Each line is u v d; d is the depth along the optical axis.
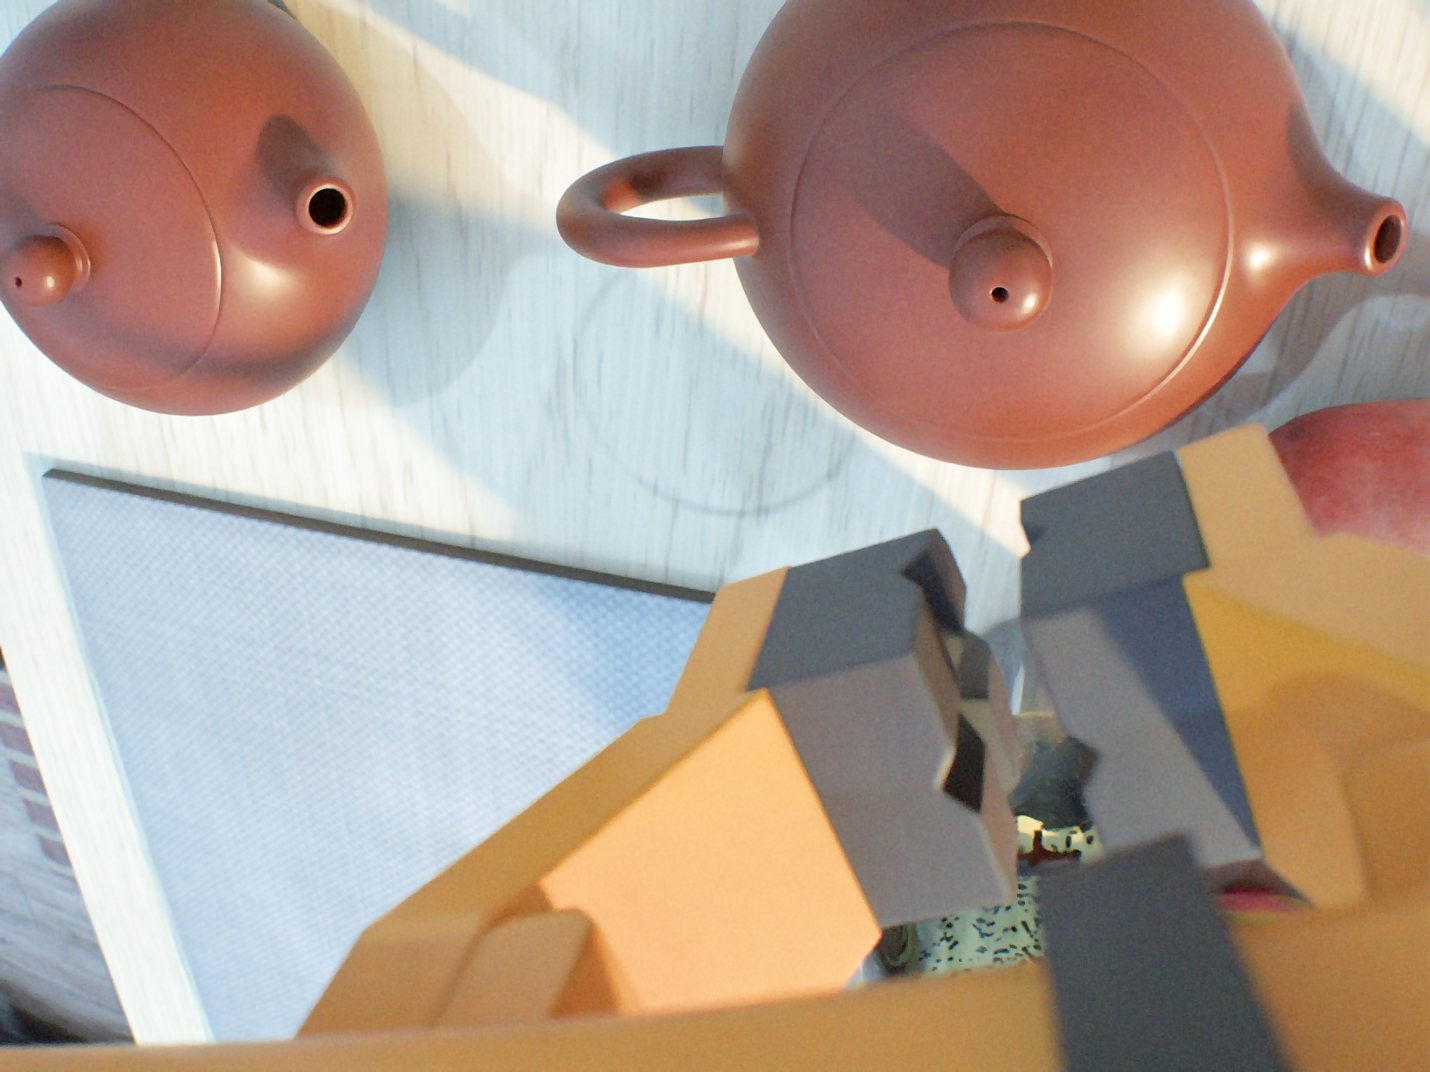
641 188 0.215
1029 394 0.166
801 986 0.064
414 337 0.274
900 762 0.063
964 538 0.251
